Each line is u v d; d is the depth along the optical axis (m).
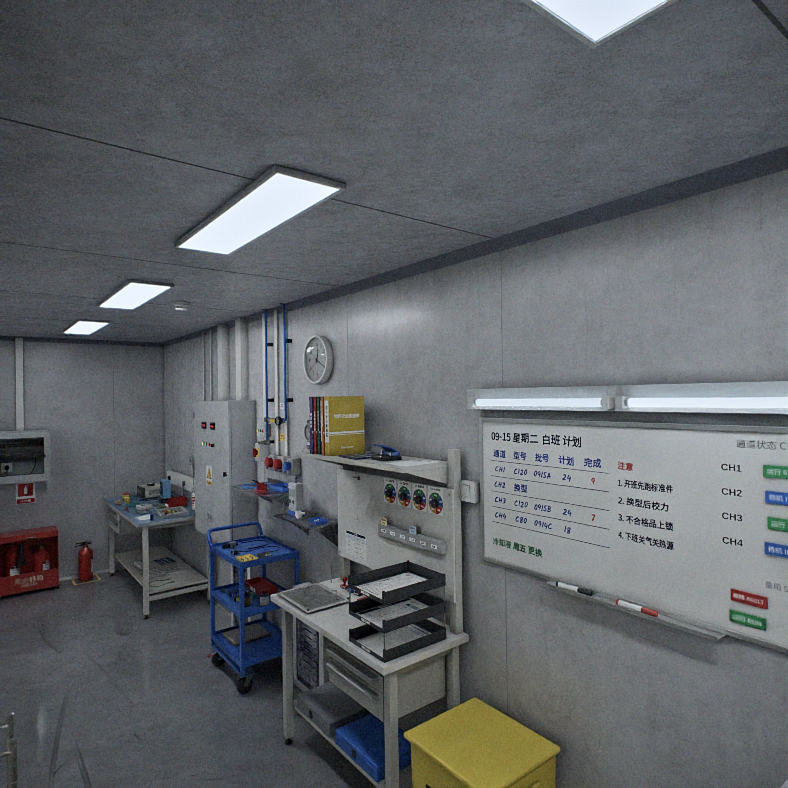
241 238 2.106
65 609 4.744
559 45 0.991
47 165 1.465
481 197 1.748
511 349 2.194
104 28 0.928
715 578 1.586
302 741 2.878
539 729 2.101
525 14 0.908
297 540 3.657
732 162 1.508
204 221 1.923
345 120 1.249
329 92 1.133
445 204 1.808
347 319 3.151
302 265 2.617
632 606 1.746
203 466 4.477
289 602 2.758
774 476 1.462
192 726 3.024
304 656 3.361
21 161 1.439
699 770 1.637
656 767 1.741
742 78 1.103
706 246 1.609
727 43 0.992
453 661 2.345
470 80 1.097
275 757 2.753
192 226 2.001
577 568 1.949
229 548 3.693
